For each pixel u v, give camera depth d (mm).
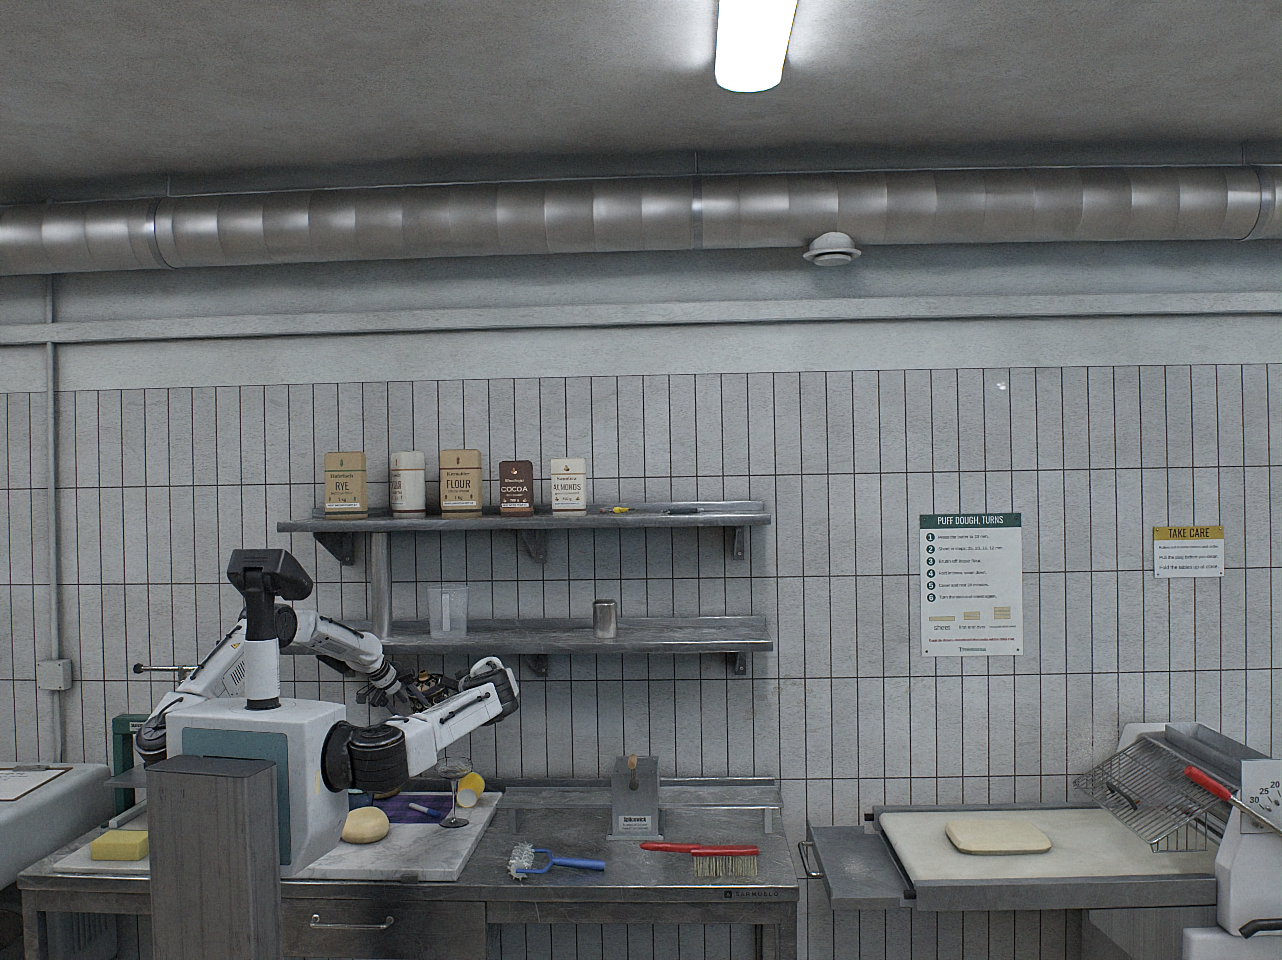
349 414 3092
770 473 3031
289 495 3102
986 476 3000
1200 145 2795
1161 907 2293
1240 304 2926
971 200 2708
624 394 3052
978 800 3001
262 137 2626
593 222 2763
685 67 2244
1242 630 2963
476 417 3074
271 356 3106
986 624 2997
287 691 3102
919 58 2205
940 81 2337
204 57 2115
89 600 3133
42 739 3141
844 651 3020
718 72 2186
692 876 2389
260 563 1969
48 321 3104
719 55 2098
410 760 1955
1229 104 2473
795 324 3029
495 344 3073
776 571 3031
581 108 2484
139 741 2016
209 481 3114
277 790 1874
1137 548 2978
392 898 2367
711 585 3039
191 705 2084
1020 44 2130
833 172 2778
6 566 3147
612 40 2096
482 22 1997
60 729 3112
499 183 2814
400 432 3085
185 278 3120
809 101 2460
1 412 3148
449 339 3080
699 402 3041
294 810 1868
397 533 3085
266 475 3105
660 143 2759
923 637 3006
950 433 3005
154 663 3123
